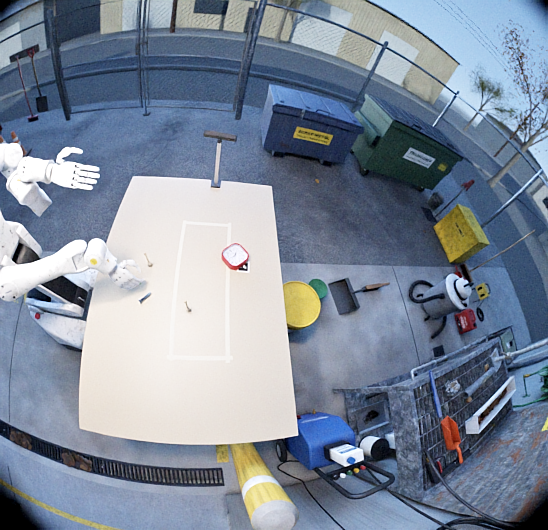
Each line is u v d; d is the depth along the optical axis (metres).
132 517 0.603
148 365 0.719
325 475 0.701
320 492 0.889
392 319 1.964
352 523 0.522
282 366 0.860
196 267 0.991
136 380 0.673
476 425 0.692
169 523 0.668
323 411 1.393
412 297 2.088
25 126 2.043
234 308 0.941
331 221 2.423
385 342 1.816
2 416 0.540
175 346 0.790
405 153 2.705
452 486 0.496
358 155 3.036
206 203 1.197
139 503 0.697
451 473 0.589
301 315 1.370
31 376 0.861
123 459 0.855
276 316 0.971
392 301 2.076
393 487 0.690
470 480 0.463
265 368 0.840
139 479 0.819
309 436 0.916
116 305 0.794
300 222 2.290
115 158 2.129
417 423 0.742
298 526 0.568
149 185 1.162
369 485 0.846
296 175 2.698
